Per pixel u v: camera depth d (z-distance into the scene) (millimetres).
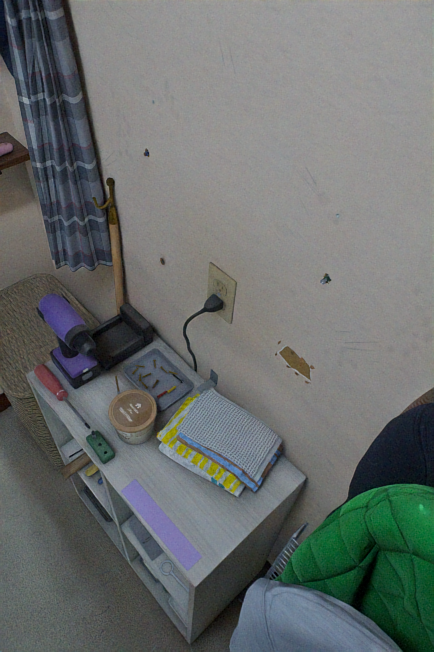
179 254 960
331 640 221
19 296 1504
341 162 565
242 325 916
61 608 1478
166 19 660
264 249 752
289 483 994
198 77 670
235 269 839
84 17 798
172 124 767
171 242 960
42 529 1622
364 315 662
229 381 1080
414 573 266
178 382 1133
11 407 1908
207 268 907
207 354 1094
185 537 914
